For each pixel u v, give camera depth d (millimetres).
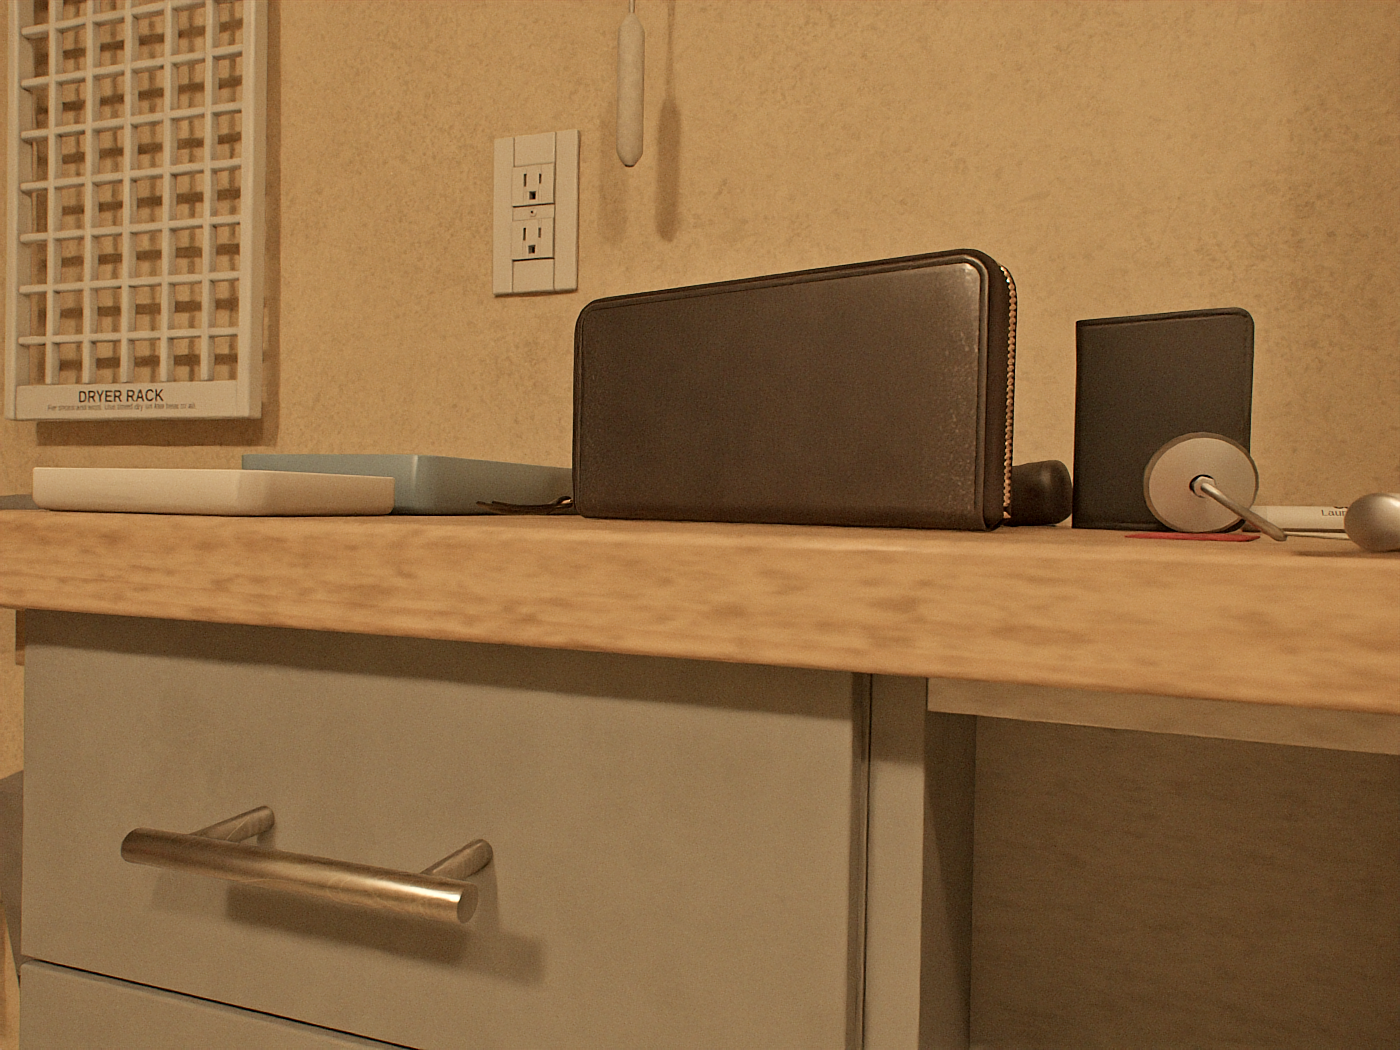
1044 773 574
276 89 768
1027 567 244
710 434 405
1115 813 561
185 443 807
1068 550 242
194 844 319
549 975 322
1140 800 557
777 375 386
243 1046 366
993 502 342
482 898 330
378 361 740
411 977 340
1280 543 289
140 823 382
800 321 380
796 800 292
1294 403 534
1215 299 546
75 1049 396
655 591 279
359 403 747
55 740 397
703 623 274
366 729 345
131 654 383
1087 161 567
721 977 301
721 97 643
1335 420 528
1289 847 532
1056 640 242
